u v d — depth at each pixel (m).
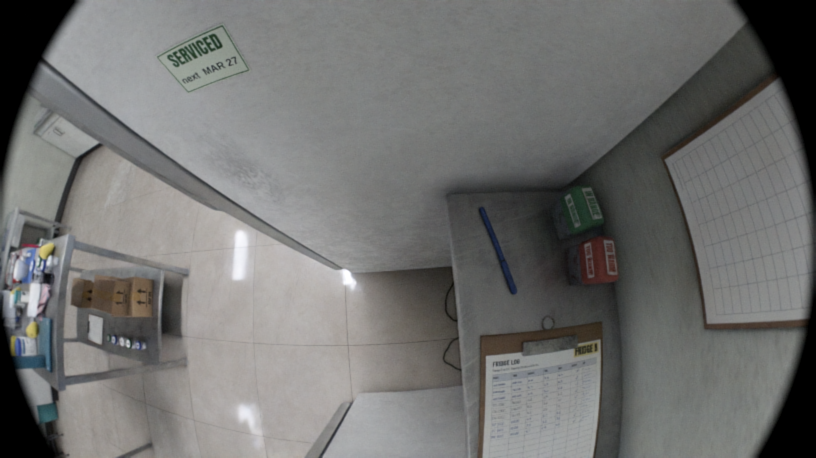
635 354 0.272
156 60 0.098
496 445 0.269
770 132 0.064
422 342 1.208
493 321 0.321
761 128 0.072
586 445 0.259
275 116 0.192
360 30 0.126
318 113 0.199
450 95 0.192
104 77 0.084
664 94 0.148
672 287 0.216
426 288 1.279
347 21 0.118
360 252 0.780
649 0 0.073
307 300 1.261
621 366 0.298
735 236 0.117
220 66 0.126
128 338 0.945
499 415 0.282
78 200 1.496
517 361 0.301
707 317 0.148
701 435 0.125
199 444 0.992
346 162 0.285
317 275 1.296
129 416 0.977
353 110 0.202
